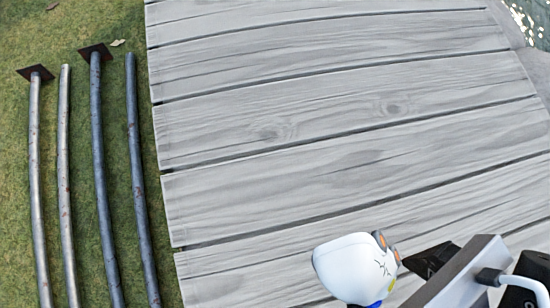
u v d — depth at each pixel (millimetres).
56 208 1036
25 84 1180
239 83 606
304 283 504
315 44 641
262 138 573
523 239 537
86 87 1184
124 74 1206
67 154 1064
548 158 594
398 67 635
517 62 667
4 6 1305
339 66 628
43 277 911
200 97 592
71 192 1057
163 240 1028
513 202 559
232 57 622
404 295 502
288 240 523
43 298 889
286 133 578
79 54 1231
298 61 626
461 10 721
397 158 574
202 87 599
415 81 627
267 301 493
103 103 1165
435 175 568
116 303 906
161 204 1063
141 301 963
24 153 1090
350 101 604
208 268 504
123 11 1306
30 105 1070
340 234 530
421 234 534
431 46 660
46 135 1116
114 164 1096
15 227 1005
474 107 632
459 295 174
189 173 548
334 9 675
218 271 503
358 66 640
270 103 594
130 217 1044
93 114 1071
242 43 633
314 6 674
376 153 575
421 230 537
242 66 616
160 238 1029
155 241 1025
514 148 595
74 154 1099
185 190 539
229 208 534
